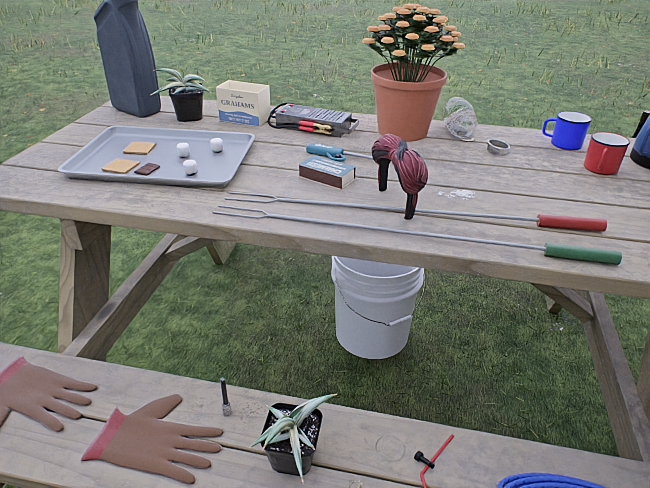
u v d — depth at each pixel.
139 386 1.106
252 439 1.004
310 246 1.042
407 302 1.661
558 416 1.589
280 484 0.928
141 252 2.276
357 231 1.052
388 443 1.001
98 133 1.453
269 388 1.664
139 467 0.944
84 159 1.296
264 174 1.258
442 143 1.433
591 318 1.411
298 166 1.298
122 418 1.031
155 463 0.949
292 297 2.040
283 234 1.042
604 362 1.281
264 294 2.053
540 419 1.582
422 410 1.603
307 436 0.920
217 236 1.078
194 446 0.978
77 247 1.199
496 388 1.679
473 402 1.631
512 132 1.509
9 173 1.241
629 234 1.059
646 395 1.126
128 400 1.076
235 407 1.065
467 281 2.143
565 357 1.797
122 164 1.269
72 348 1.247
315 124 1.448
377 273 1.897
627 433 1.106
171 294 2.044
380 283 1.570
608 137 1.308
